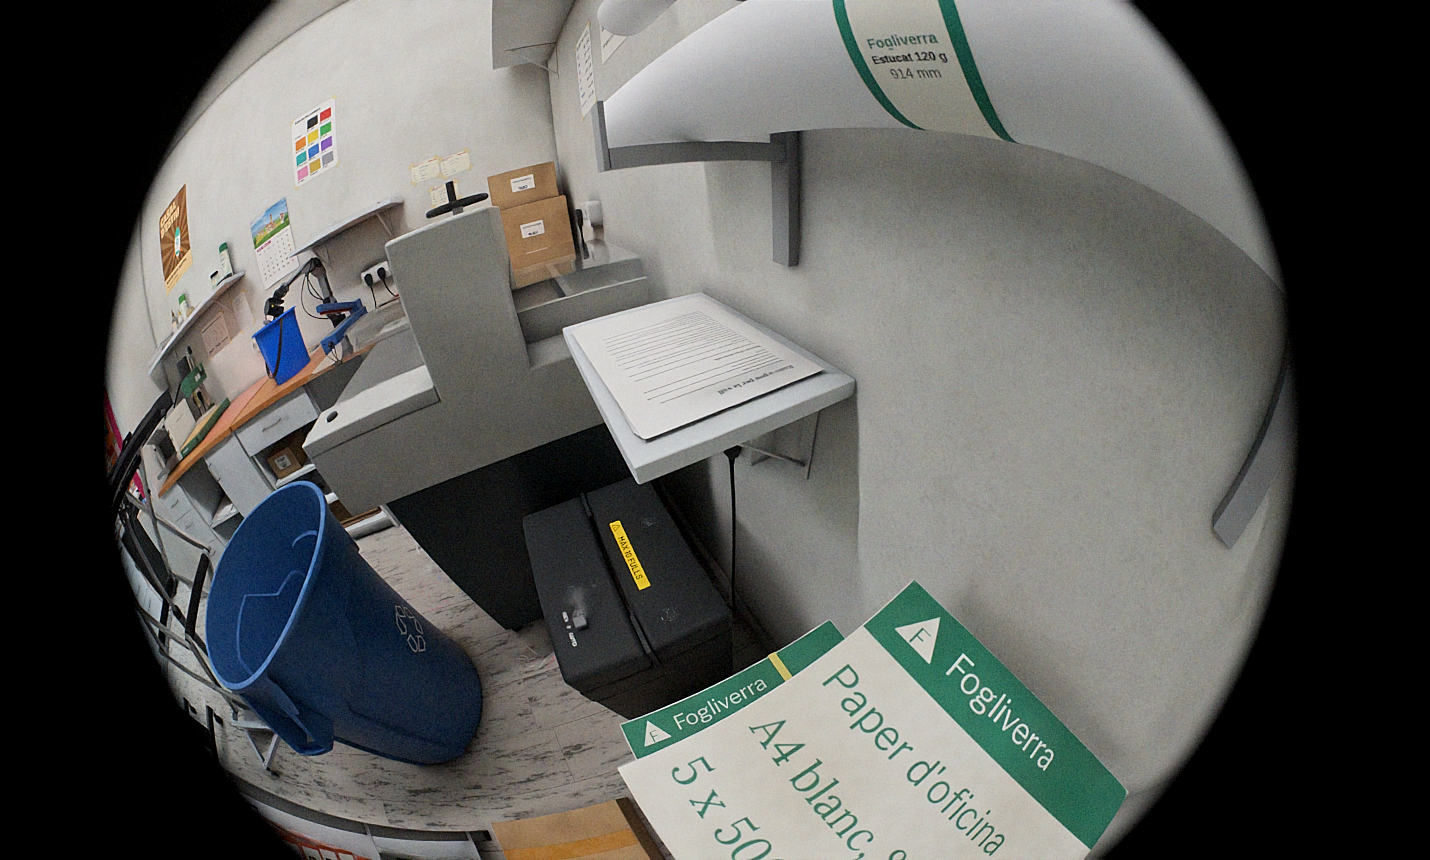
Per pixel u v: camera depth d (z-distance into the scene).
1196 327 0.063
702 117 0.221
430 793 0.488
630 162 0.264
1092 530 0.164
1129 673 0.099
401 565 1.231
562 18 0.736
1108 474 0.149
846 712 0.161
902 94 0.101
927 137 0.196
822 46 0.102
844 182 0.290
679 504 1.403
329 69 0.497
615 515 0.707
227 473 0.685
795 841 0.098
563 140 1.276
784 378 0.382
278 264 0.905
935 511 0.326
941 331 0.265
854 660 0.188
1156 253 0.078
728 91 0.174
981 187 0.179
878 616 0.210
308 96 0.513
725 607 0.542
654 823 0.113
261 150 0.476
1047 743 0.093
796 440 0.532
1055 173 0.123
